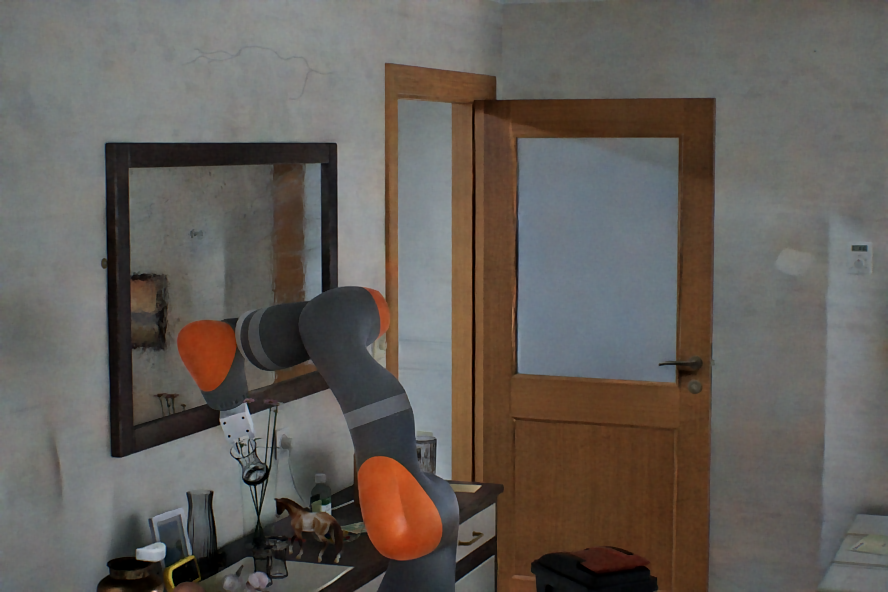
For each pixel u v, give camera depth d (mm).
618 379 6071
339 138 4973
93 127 3700
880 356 5979
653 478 6043
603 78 6258
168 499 4072
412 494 3195
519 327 6207
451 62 5865
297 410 4757
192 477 4183
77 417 3677
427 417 8138
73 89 3619
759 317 6125
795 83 6002
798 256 6053
